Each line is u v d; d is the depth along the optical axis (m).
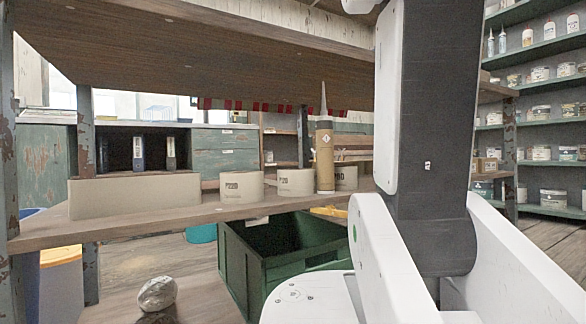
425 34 0.303
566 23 2.119
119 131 2.154
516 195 1.210
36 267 0.634
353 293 0.521
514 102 1.202
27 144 1.552
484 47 2.658
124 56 0.598
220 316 0.746
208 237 1.787
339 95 1.078
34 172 1.568
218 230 1.012
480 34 0.302
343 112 1.479
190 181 0.549
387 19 0.338
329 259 0.920
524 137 2.392
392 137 0.334
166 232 2.009
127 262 1.483
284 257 0.615
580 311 0.218
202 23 0.462
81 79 0.758
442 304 0.500
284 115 3.175
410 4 0.298
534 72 2.061
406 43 0.306
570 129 2.125
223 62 0.659
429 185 0.335
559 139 2.186
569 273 1.211
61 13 0.416
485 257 0.320
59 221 0.445
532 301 0.255
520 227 1.945
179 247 1.714
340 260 0.708
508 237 0.299
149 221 0.429
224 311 0.770
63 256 0.873
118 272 1.352
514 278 0.277
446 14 0.299
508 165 1.214
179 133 2.496
